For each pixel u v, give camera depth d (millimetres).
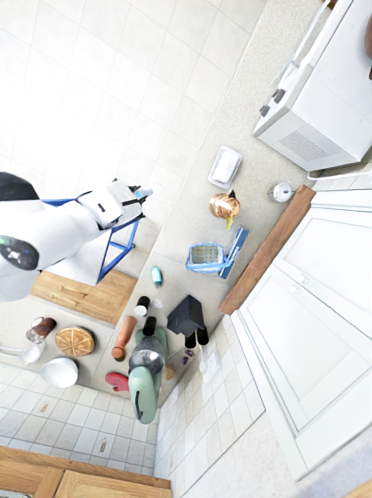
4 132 1521
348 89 536
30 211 321
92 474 797
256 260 943
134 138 1572
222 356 967
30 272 701
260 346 765
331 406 454
